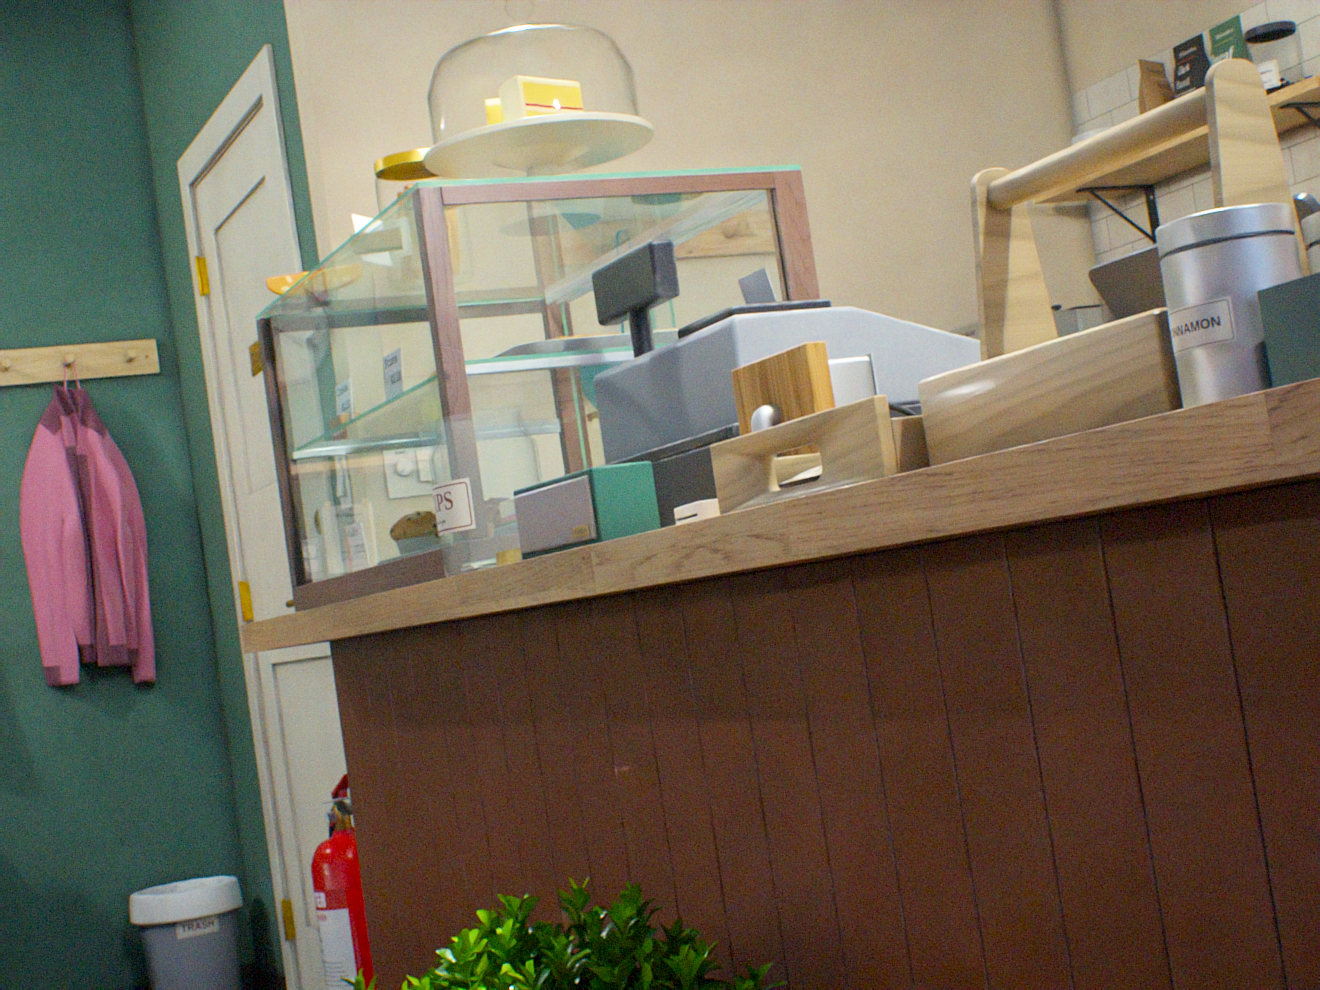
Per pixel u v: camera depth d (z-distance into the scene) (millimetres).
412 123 4026
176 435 5312
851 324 1887
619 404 2080
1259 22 4117
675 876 1817
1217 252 975
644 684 1835
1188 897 1165
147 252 5336
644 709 1840
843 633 1495
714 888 1745
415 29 4052
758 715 1634
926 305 4474
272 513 4591
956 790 1378
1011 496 1083
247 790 5117
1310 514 1042
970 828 1366
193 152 4840
